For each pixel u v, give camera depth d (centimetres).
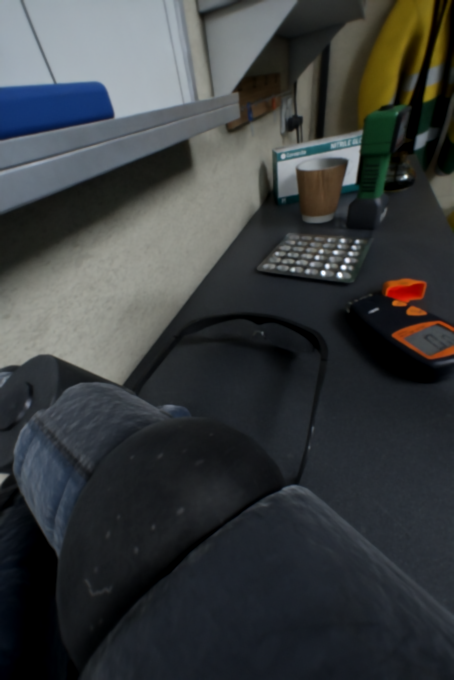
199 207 47.0
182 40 34.5
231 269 52.4
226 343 37.1
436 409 25.6
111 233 30.1
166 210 38.7
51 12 20.4
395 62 101.6
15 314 22.1
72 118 17.0
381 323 31.3
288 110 90.4
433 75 103.2
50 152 14.8
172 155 38.3
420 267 43.1
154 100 31.4
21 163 13.7
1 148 12.8
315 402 22.1
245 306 42.7
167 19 31.9
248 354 34.9
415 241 49.3
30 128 15.0
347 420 26.2
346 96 128.2
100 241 28.9
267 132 76.2
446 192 138.3
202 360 35.4
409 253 46.6
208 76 44.5
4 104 13.9
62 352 26.4
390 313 32.3
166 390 32.6
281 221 66.7
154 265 37.8
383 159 48.7
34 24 19.5
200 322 34.4
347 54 119.8
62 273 25.4
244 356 34.7
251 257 54.9
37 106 15.2
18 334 22.5
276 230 63.1
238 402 29.7
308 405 28.1
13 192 13.5
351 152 68.3
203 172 46.8
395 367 29.8
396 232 53.0
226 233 59.0
